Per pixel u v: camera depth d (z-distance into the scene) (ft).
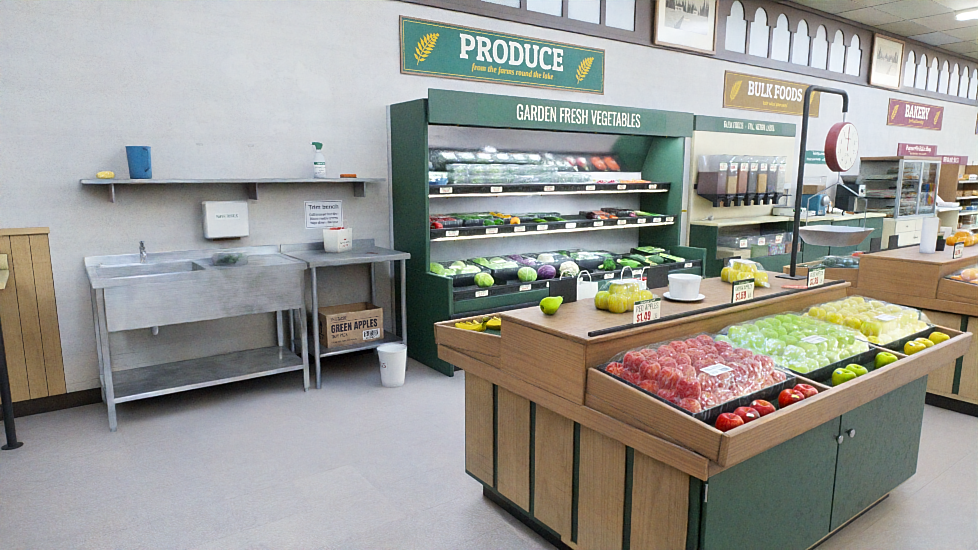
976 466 10.293
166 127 13.192
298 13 14.479
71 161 12.292
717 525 6.031
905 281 12.732
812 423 6.171
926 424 12.019
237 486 9.618
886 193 31.986
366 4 15.415
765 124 26.138
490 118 15.377
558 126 16.721
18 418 12.283
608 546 6.918
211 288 12.256
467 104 14.929
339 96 15.325
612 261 17.903
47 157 12.057
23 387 12.309
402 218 15.922
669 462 5.742
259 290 12.815
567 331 6.820
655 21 21.342
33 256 12.119
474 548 8.030
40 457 10.596
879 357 7.484
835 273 13.896
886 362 7.411
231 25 13.670
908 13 28.204
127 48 12.589
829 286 9.563
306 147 15.013
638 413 6.053
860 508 8.074
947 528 8.491
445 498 9.267
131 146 12.330
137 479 9.836
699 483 5.865
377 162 16.161
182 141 13.408
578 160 19.772
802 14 26.910
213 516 8.776
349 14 15.195
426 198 14.911
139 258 13.173
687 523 6.016
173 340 13.839
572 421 7.210
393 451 10.834
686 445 5.617
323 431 11.673
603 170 20.692
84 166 12.430
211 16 13.413
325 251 15.003
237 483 9.711
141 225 13.163
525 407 7.925
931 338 8.465
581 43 19.750
